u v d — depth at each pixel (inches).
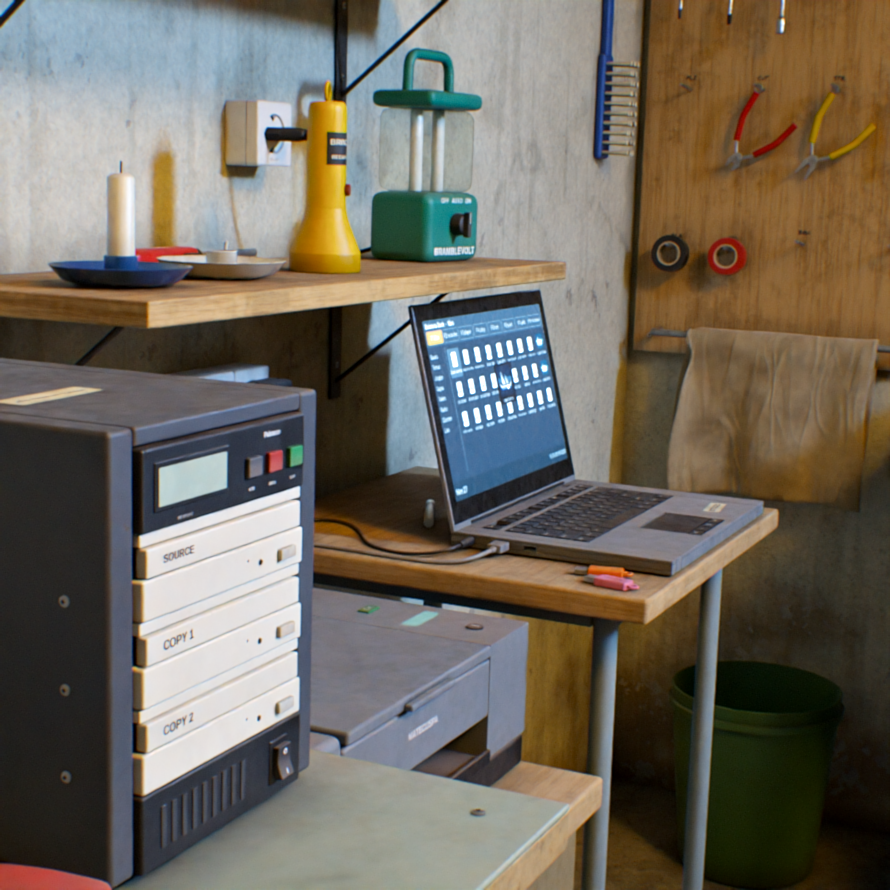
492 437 67.58
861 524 105.05
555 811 35.22
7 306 45.85
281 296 49.90
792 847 97.47
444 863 32.38
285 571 34.62
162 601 30.39
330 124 57.57
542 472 71.77
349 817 34.54
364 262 65.94
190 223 61.87
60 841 30.47
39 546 29.67
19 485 29.67
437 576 59.78
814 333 103.94
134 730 30.91
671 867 100.63
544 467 72.05
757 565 108.56
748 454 104.26
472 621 57.14
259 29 64.85
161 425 30.04
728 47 103.78
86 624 29.44
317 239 57.88
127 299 44.04
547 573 59.65
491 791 36.25
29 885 25.67
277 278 54.49
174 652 30.93
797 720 94.98
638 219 108.83
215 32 62.08
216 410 31.74
